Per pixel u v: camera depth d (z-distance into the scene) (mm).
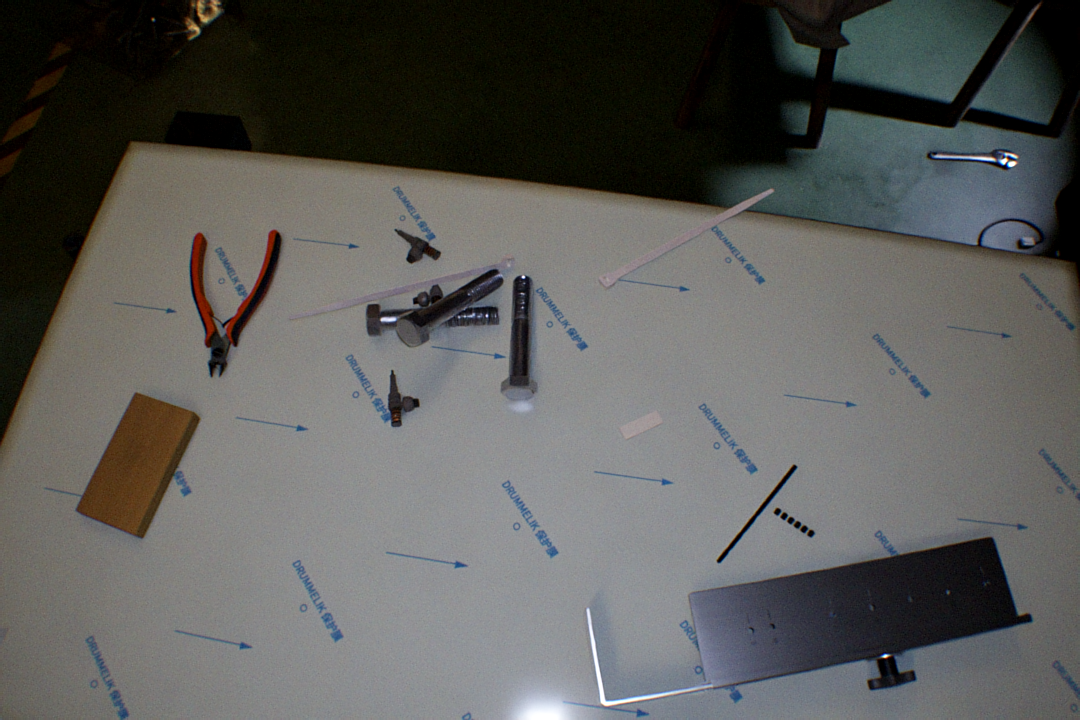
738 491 666
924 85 2121
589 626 587
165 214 779
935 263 759
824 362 715
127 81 2105
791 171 1987
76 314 732
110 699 592
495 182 794
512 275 750
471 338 723
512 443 683
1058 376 710
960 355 719
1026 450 680
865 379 708
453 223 774
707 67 1871
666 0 2235
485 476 671
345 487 666
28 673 598
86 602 623
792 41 2177
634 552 645
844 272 754
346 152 1998
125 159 808
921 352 720
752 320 732
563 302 739
